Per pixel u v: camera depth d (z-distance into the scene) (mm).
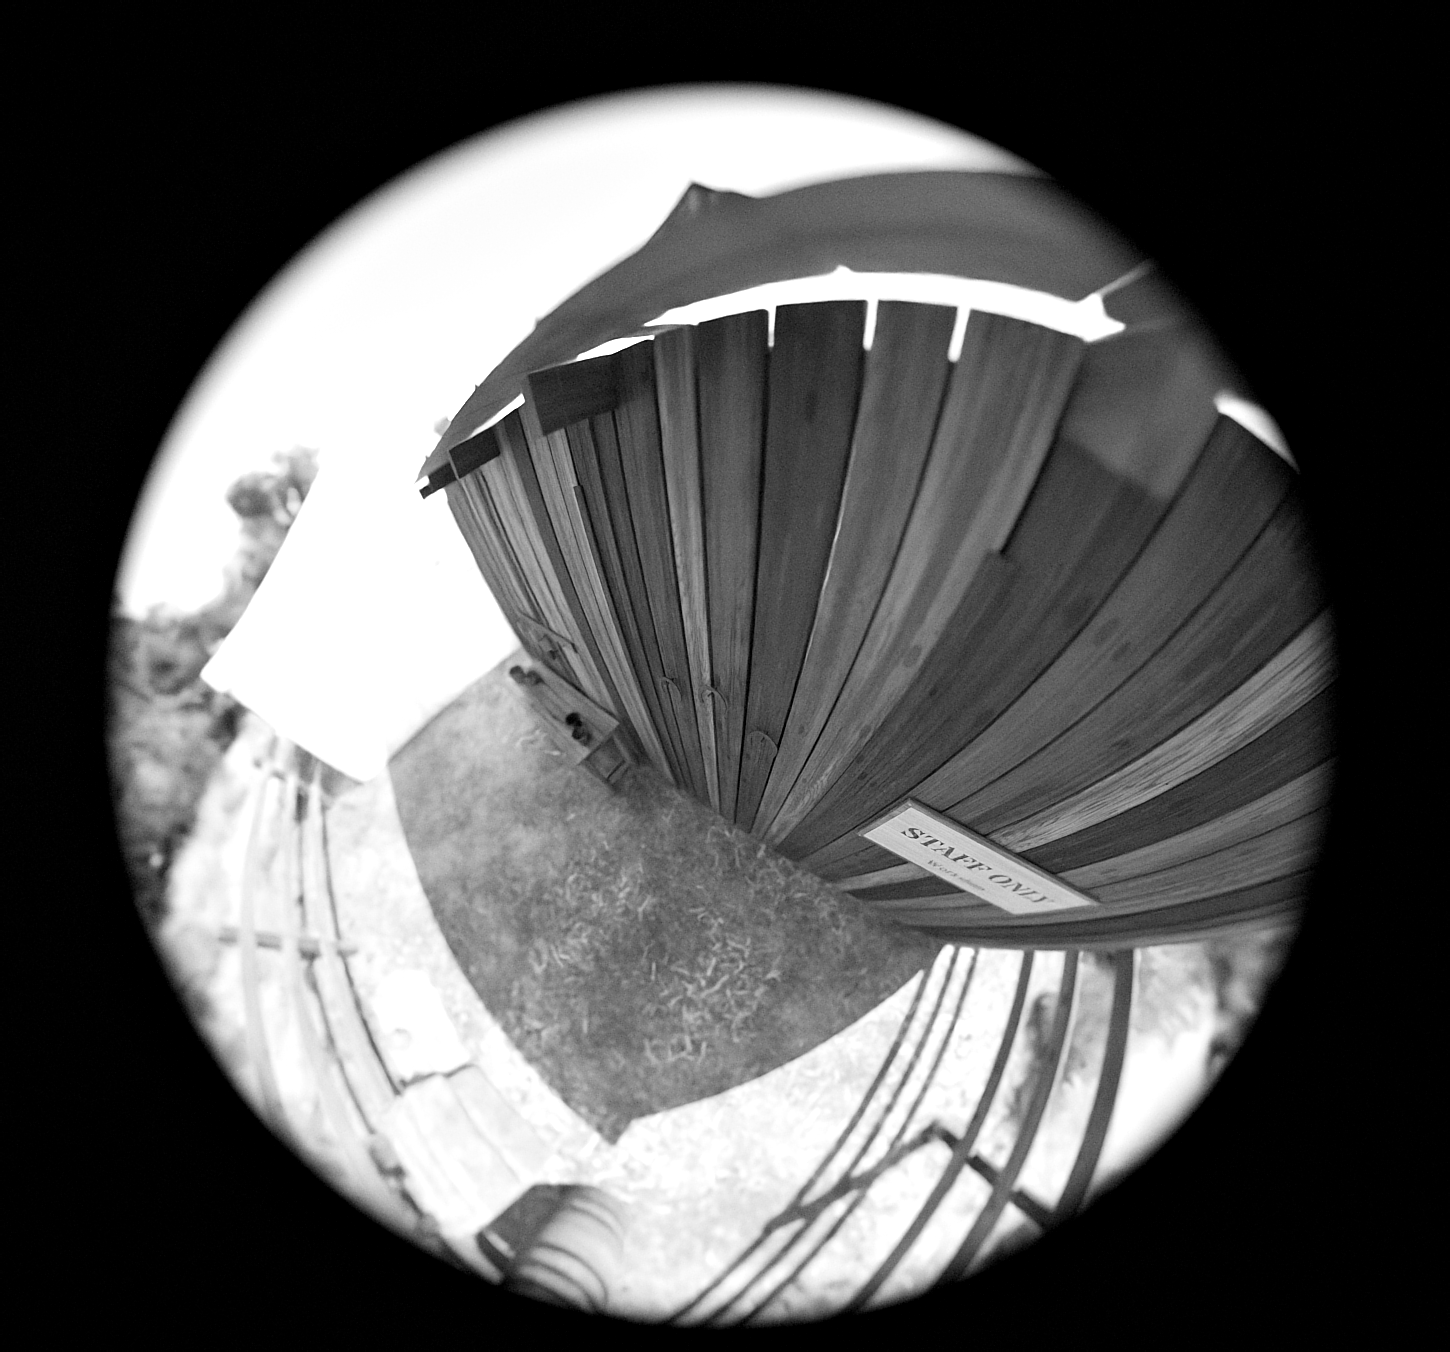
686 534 591
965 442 211
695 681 1019
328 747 1747
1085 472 136
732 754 1264
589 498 670
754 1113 865
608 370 349
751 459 394
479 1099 609
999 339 104
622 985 1451
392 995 837
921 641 441
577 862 2027
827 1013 1302
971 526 276
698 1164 604
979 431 191
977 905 862
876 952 1540
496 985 1303
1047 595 253
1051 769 380
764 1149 676
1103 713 259
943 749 551
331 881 1411
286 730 1248
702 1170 572
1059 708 320
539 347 223
